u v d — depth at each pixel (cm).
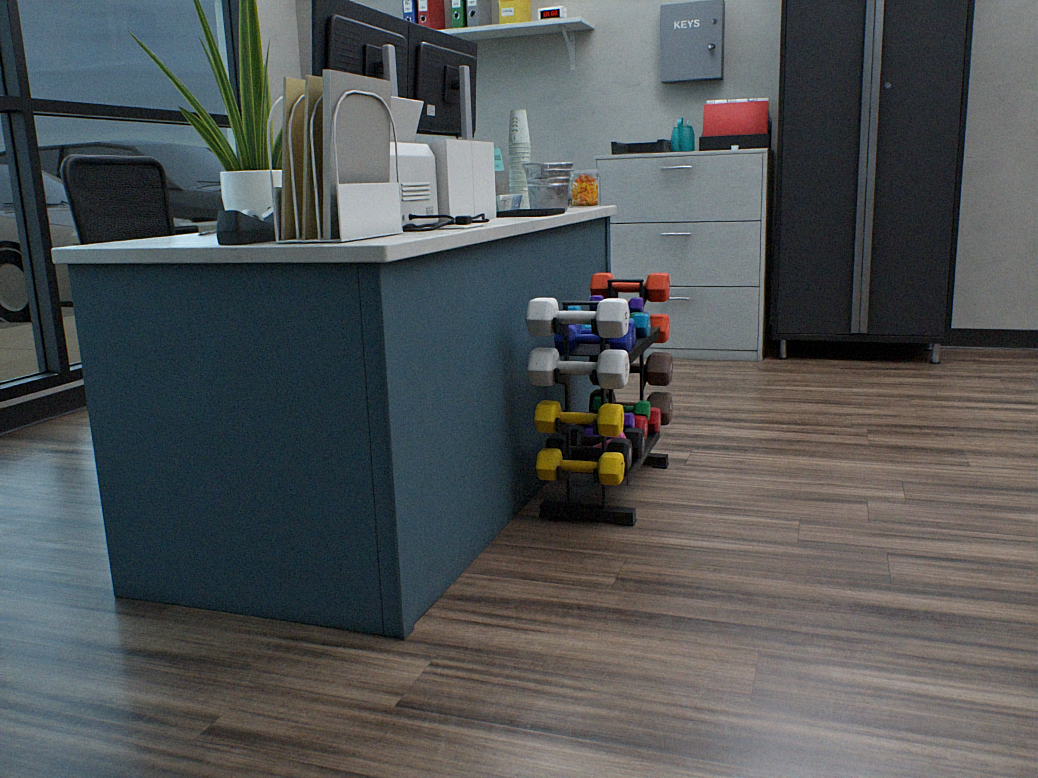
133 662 174.1
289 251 166.7
